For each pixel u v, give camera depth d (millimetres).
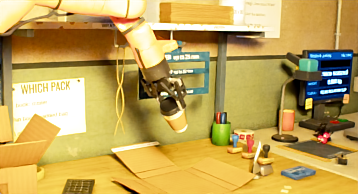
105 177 1548
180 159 1778
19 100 1577
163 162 1676
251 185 1519
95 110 1766
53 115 1663
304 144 2042
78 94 1710
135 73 1848
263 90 2314
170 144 2011
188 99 2032
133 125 1881
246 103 2255
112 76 1787
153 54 1192
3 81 1483
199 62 2037
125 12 1104
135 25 1157
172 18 1552
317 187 1513
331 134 2248
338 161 1759
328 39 2579
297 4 2373
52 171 1584
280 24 2316
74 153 1740
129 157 1656
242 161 1777
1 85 1505
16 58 1551
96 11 1064
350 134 2124
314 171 1631
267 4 2227
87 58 1712
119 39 1780
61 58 1650
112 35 1759
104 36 1740
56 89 1654
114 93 1804
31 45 1575
